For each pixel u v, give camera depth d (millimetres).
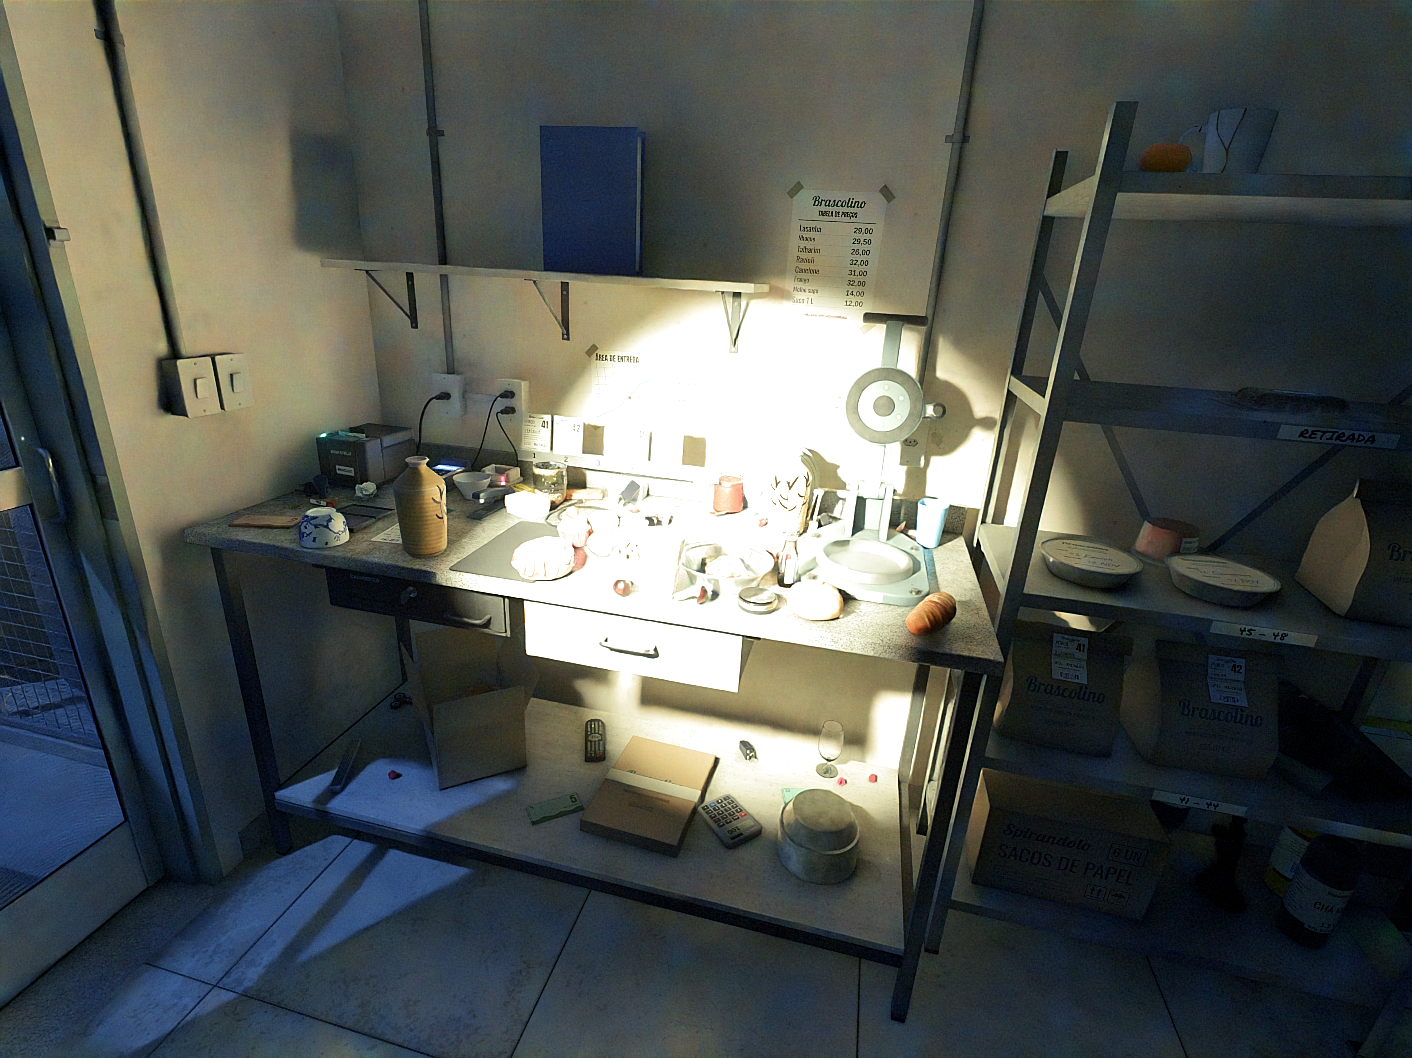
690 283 1454
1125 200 1106
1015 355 1493
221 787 1635
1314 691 1641
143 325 1323
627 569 1293
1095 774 1353
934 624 1134
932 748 1845
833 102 1482
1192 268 1426
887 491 1475
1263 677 1364
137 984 1422
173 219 1353
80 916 1482
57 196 1160
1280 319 1418
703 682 1263
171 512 1426
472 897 1658
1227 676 1362
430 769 1782
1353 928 1704
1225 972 1419
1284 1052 1412
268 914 1588
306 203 1656
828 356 1657
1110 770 1366
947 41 1399
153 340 1345
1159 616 1217
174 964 1466
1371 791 1330
